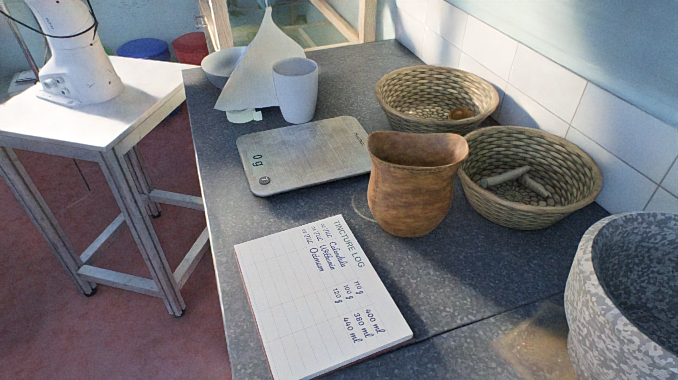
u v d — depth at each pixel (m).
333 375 0.430
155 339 1.365
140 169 1.625
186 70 0.979
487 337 0.460
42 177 2.009
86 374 1.281
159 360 1.311
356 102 0.857
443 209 0.532
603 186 0.603
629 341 0.318
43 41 2.220
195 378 1.267
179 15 2.356
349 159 0.680
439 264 0.538
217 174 0.683
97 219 1.789
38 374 1.283
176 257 1.625
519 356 0.444
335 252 0.539
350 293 0.491
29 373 1.286
